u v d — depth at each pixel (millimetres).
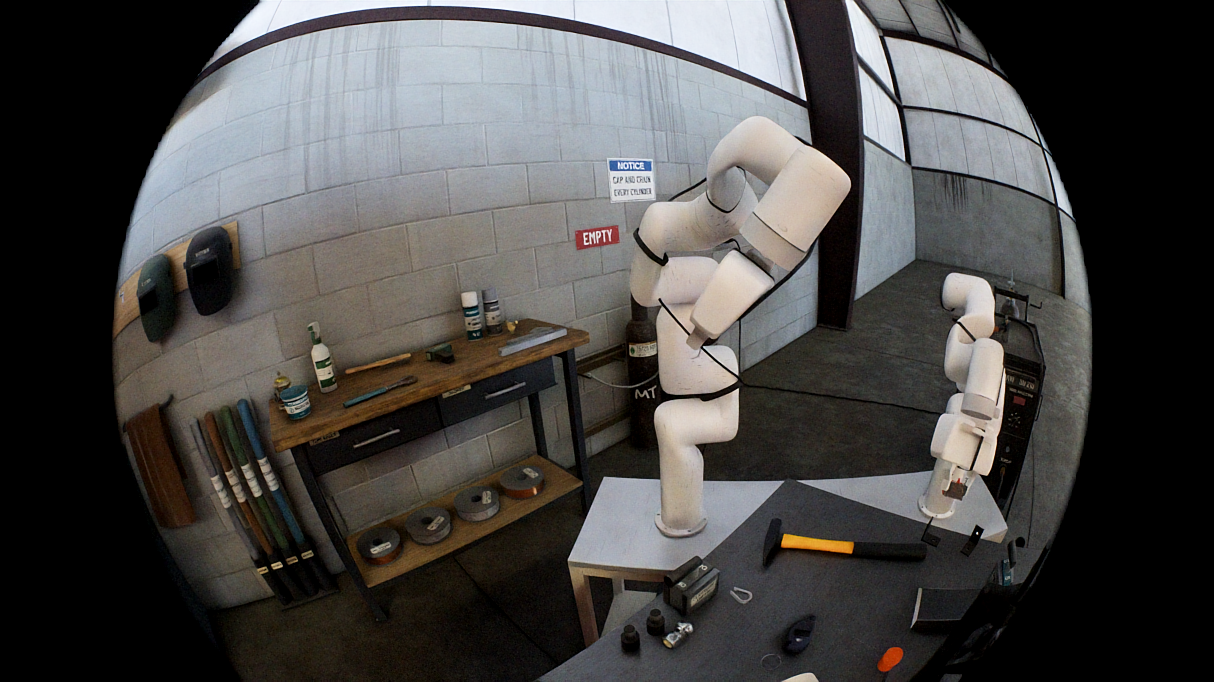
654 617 515
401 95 1486
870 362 3499
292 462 1467
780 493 798
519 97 1854
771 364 3699
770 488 1084
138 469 732
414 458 1863
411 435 1425
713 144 2861
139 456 758
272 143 1167
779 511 748
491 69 1719
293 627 1224
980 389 528
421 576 1686
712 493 1102
